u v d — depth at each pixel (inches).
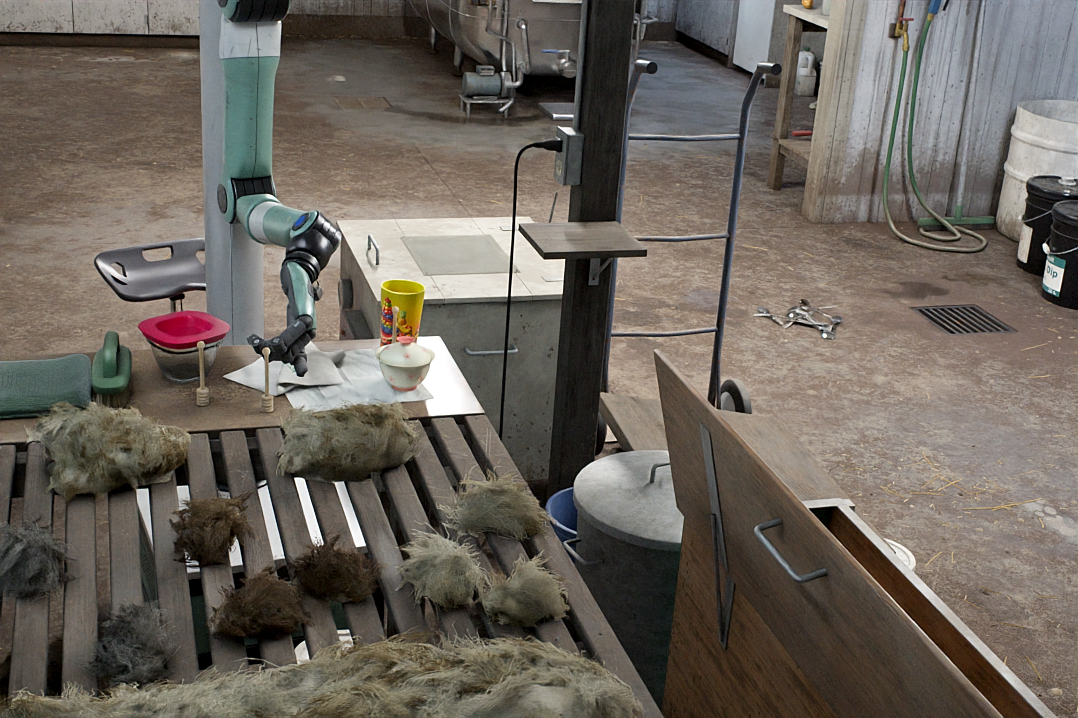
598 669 63.58
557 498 131.54
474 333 137.41
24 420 88.46
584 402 135.51
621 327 201.11
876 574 99.34
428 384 97.99
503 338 138.53
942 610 91.68
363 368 99.60
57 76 322.11
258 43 104.22
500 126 307.99
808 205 257.48
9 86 309.78
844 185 255.19
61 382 91.78
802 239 246.68
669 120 325.24
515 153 287.43
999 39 253.00
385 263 142.75
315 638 68.96
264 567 74.60
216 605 70.99
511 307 137.50
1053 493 162.16
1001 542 150.51
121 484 80.94
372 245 147.71
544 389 142.06
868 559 100.30
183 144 275.54
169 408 91.53
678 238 157.58
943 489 161.10
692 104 343.05
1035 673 128.20
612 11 121.43
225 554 75.52
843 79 246.68
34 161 257.32
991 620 135.99
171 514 79.01
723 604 95.61
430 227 154.82
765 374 188.84
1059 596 141.04
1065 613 138.14
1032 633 134.37
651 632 109.47
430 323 135.65
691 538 100.76
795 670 85.98
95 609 70.00
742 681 93.54
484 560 76.85
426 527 79.71
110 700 58.71
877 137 253.38
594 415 136.40
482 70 311.91
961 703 62.81
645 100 343.50
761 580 86.65
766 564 84.77
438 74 354.46
